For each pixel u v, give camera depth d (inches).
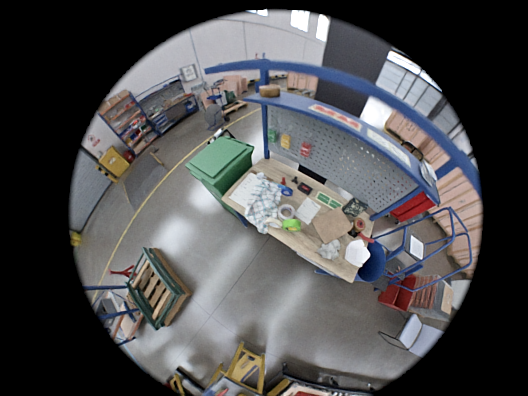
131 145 88.16
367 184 27.90
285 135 29.82
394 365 26.48
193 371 29.35
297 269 59.38
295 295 54.16
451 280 41.65
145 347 29.17
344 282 56.15
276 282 56.71
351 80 5.81
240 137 97.99
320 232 34.51
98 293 34.48
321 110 16.50
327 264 31.23
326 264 31.23
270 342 43.29
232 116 117.05
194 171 36.54
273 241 64.72
